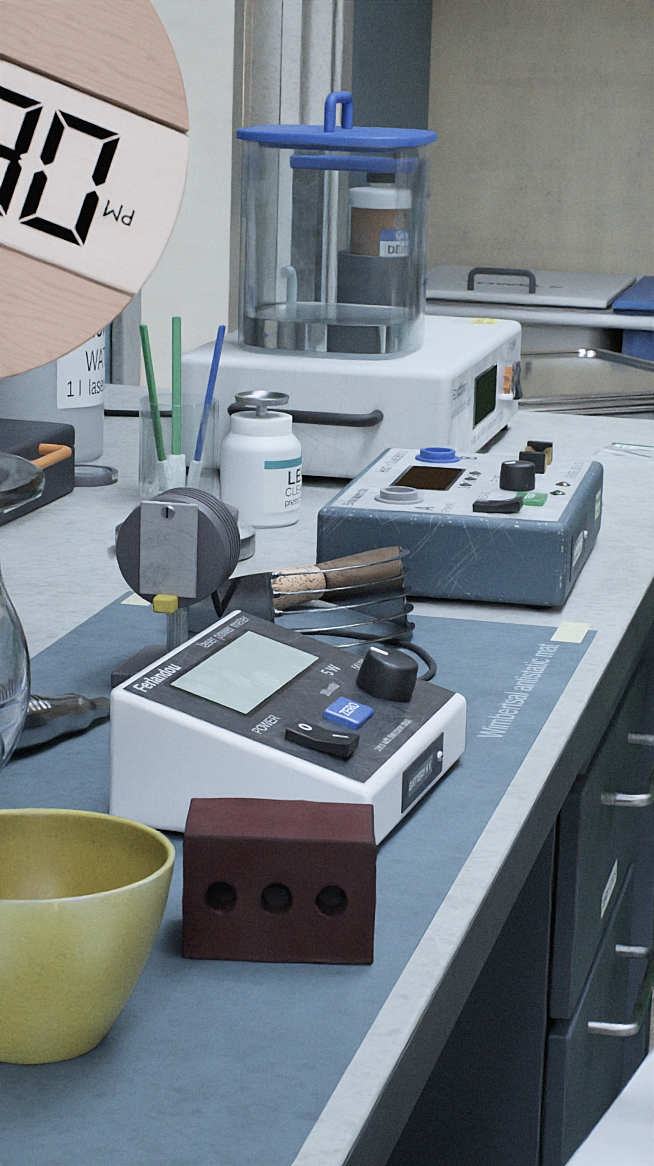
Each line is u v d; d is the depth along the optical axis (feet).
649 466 6.864
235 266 12.360
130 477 6.480
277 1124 2.772
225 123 12.137
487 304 13.197
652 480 6.660
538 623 5.073
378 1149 2.871
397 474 5.592
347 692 3.941
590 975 6.838
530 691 4.560
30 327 2.418
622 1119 3.100
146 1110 2.797
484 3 14.323
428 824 3.802
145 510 4.452
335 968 3.224
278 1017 3.064
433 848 3.695
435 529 5.160
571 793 6.283
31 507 5.990
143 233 2.456
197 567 4.468
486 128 14.470
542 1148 6.504
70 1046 2.899
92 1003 2.866
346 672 4.029
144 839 3.028
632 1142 3.038
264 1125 2.768
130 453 6.820
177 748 3.657
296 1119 2.786
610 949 7.231
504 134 14.453
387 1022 3.063
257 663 3.947
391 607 5.020
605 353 12.122
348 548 5.205
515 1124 6.496
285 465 5.881
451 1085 6.514
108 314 2.444
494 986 6.429
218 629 4.051
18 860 3.085
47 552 5.581
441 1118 6.541
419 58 14.159
